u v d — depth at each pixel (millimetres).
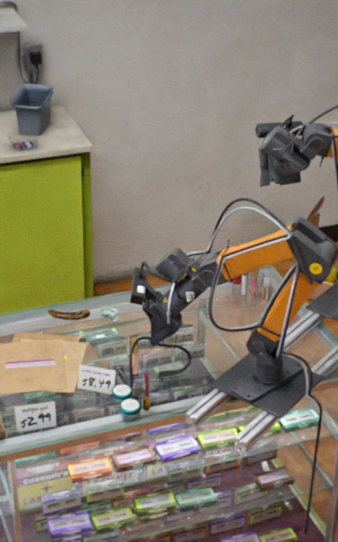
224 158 4551
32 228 3873
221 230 4747
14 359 2478
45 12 3911
